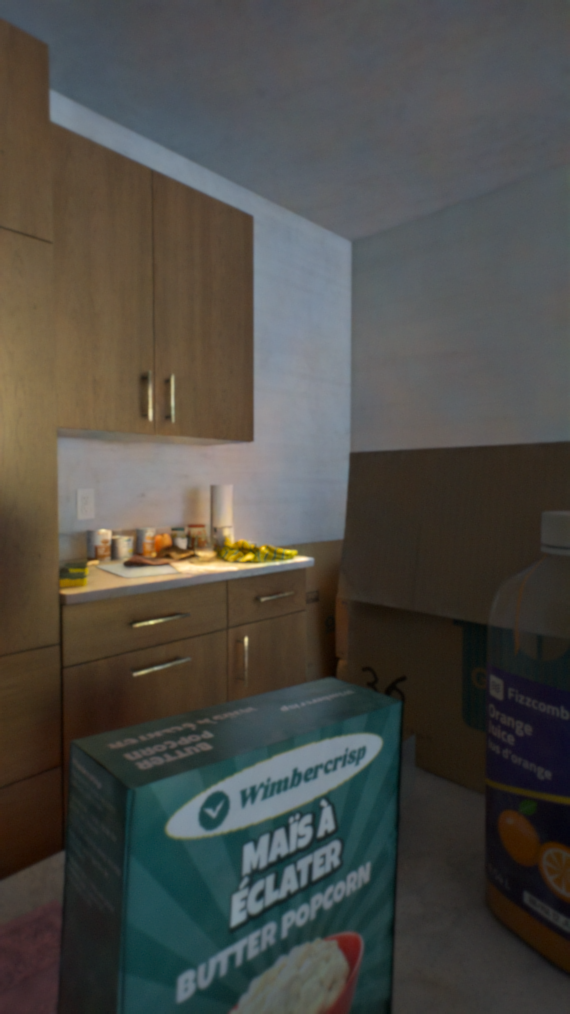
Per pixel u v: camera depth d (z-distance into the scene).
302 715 0.264
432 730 0.566
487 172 2.619
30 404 1.440
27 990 0.324
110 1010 0.196
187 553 2.208
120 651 1.642
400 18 1.762
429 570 0.548
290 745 0.239
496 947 0.359
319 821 0.250
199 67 1.964
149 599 1.706
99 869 0.204
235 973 0.221
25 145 1.416
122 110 2.189
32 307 1.437
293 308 3.021
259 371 2.857
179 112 2.199
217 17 1.758
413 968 0.343
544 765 0.342
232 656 1.951
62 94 2.104
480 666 0.528
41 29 1.809
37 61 1.433
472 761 0.536
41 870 0.429
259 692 2.049
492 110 2.190
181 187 2.094
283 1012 0.239
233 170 2.598
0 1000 0.318
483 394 2.839
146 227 1.994
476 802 0.519
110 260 1.899
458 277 2.912
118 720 1.644
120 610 1.638
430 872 0.426
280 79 2.020
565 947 0.336
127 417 1.960
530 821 0.351
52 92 2.083
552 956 0.342
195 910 0.209
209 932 0.213
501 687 0.368
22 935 0.363
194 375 2.158
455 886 0.411
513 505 0.495
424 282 3.043
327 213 3.006
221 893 0.216
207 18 1.762
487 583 0.506
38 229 1.443
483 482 0.517
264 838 0.230
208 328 2.200
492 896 0.381
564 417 2.585
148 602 1.704
